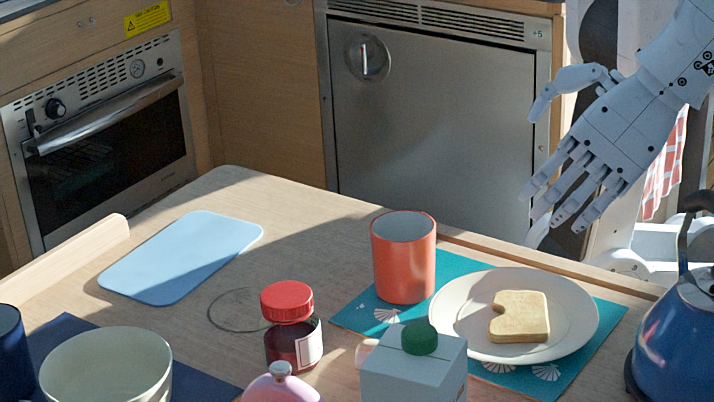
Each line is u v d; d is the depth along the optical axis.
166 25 2.381
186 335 1.204
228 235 1.405
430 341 0.823
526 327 1.140
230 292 1.283
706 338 0.966
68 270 1.339
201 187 1.547
